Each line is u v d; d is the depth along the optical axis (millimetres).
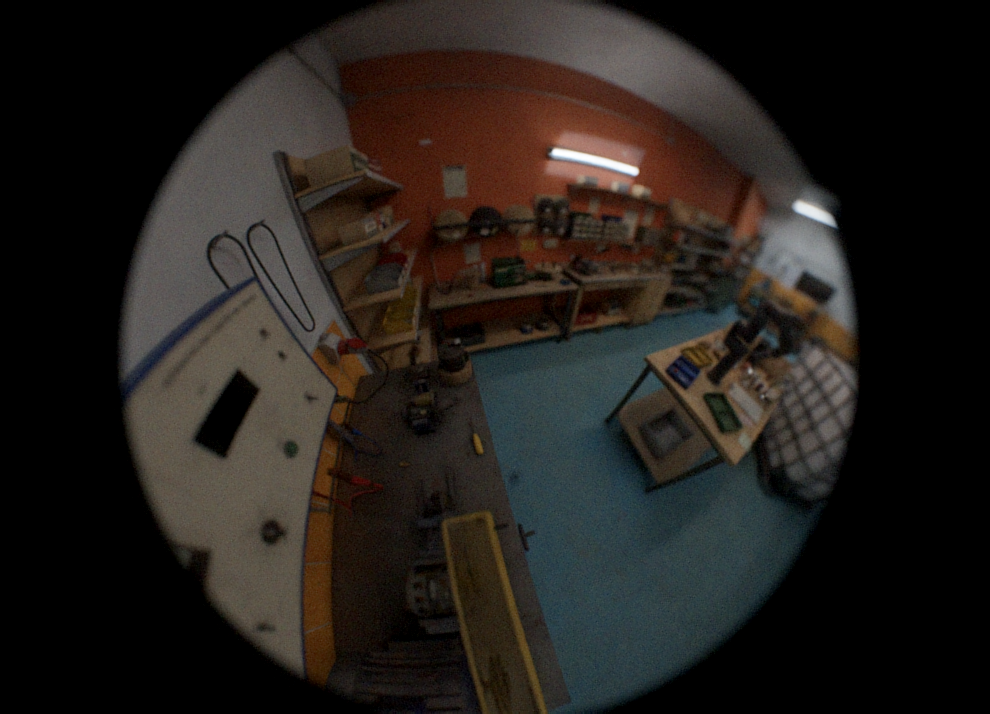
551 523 1095
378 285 968
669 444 1202
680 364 974
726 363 758
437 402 767
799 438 591
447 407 771
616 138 1264
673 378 912
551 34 441
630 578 731
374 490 583
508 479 1351
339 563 395
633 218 1959
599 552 903
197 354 143
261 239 394
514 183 1544
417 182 1363
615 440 1485
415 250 1688
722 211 1931
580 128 1201
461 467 676
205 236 199
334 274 865
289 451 296
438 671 149
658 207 1868
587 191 1681
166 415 83
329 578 349
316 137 559
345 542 451
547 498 1225
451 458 702
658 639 380
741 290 3172
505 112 1064
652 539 876
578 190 1666
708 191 1680
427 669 149
